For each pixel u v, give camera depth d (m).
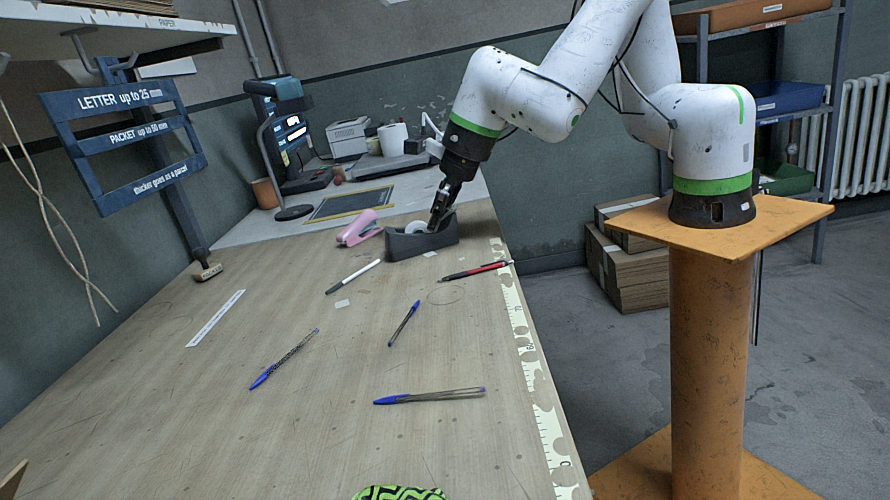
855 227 2.528
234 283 1.059
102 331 0.952
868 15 2.264
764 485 1.325
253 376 0.701
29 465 0.614
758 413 1.566
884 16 2.266
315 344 0.750
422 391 0.595
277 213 1.499
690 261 0.962
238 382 0.695
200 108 1.482
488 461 0.476
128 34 0.783
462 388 0.585
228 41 1.768
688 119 0.871
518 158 2.521
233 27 1.085
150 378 0.754
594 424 1.660
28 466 0.613
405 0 2.227
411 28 2.275
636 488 1.392
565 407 1.760
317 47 2.306
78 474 0.580
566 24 2.272
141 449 0.599
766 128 2.467
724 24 1.903
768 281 2.235
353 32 2.281
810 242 2.479
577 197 2.606
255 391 0.665
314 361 0.706
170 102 1.329
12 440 0.673
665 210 1.035
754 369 1.747
